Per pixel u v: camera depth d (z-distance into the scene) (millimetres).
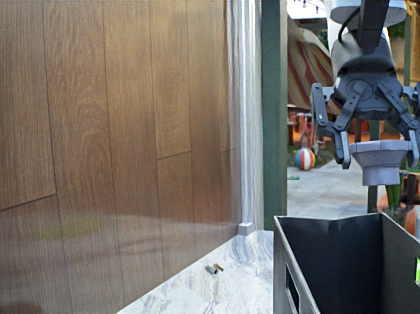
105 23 983
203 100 1399
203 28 1353
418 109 566
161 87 1201
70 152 938
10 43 770
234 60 1552
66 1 873
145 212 1194
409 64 6326
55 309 937
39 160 866
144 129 1156
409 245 679
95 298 1048
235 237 1678
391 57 571
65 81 902
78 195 972
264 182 2055
